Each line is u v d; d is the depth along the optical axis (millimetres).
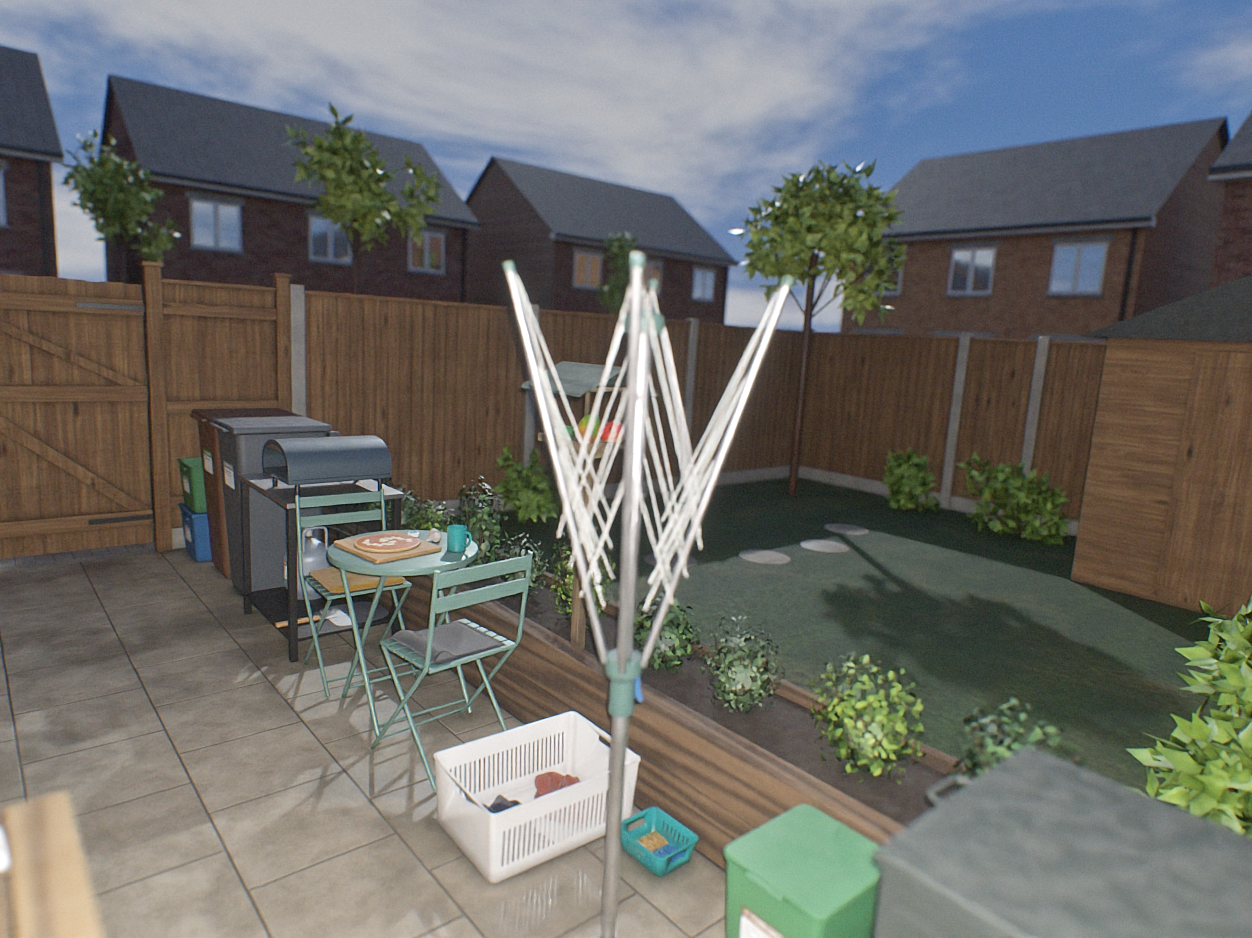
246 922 2116
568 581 3387
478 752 2663
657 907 2262
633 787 2606
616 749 1967
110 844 2392
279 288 5531
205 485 4947
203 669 3600
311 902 2202
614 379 3039
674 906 2269
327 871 2329
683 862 2440
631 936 2145
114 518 5114
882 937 1312
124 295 4988
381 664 3761
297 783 2761
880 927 1314
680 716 2574
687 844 2425
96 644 3799
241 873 2301
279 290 5533
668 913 2240
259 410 5046
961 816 1408
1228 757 2449
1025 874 1259
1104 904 1200
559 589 3411
